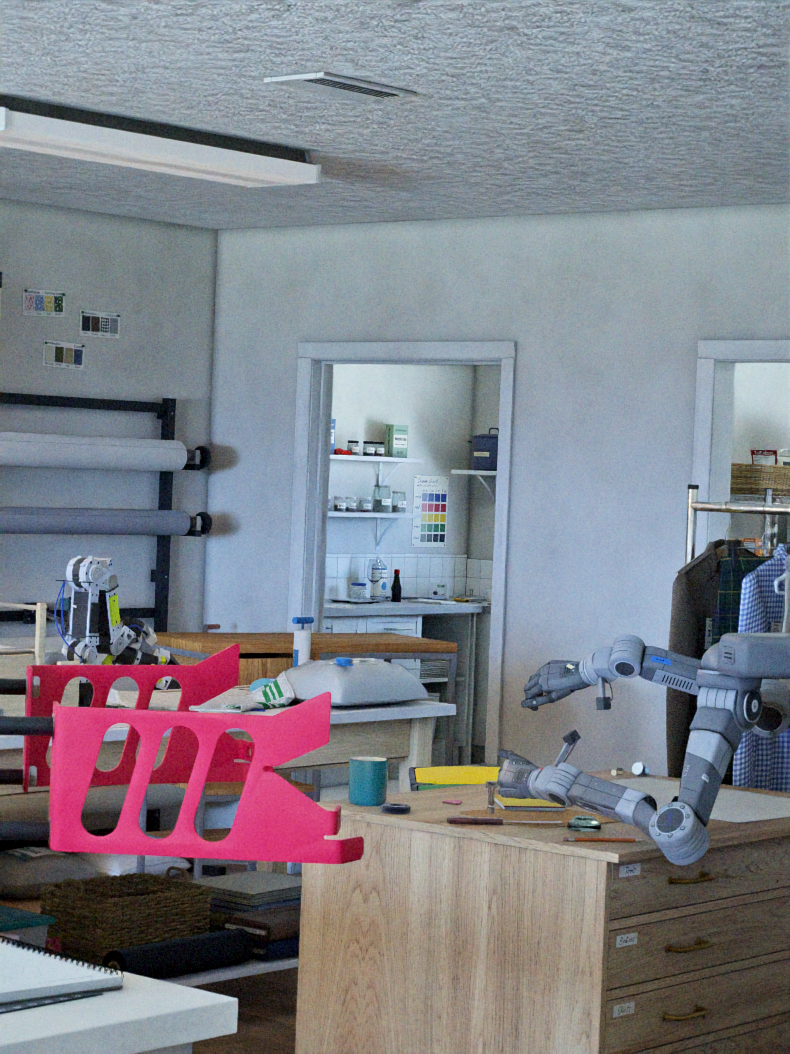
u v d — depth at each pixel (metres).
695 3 4.927
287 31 5.428
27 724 3.918
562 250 8.934
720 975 5.012
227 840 3.887
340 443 13.246
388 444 13.395
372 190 8.438
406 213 9.143
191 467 9.730
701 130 6.691
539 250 9.002
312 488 9.756
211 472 10.088
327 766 7.279
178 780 4.773
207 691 4.793
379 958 5.060
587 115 6.500
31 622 9.337
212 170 7.227
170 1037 3.084
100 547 9.665
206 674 4.791
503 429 9.087
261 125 6.941
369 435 13.422
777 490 9.546
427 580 13.843
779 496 9.342
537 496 8.999
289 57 5.771
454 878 4.933
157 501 9.886
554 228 8.958
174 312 9.909
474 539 14.080
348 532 13.328
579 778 4.778
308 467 9.738
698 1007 4.941
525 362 9.040
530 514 9.020
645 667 4.908
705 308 8.532
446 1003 4.944
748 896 5.079
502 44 5.483
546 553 8.971
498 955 4.859
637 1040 4.798
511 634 9.072
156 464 9.531
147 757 3.890
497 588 9.099
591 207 8.691
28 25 5.484
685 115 6.430
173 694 7.479
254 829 3.884
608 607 8.789
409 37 5.442
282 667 8.718
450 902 4.939
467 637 13.258
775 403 10.173
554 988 4.769
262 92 6.328
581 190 8.192
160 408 9.795
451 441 13.956
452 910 4.936
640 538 8.702
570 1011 4.744
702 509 6.179
